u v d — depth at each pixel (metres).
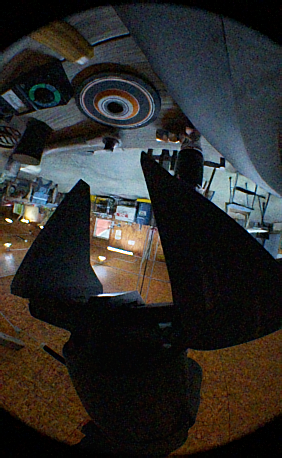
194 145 0.157
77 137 0.214
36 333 1.053
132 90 0.104
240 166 0.096
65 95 0.093
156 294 3.076
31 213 8.789
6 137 0.170
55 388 0.472
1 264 2.126
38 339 0.981
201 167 0.159
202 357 1.222
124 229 6.761
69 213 0.075
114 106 0.139
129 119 0.161
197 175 0.156
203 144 0.196
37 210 8.554
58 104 0.102
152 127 0.182
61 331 1.290
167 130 0.169
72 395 0.476
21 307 1.340
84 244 0.085
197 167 0.156
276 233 4.168
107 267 4.292
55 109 0.131
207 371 0.964
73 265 0.074
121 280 3.526
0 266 2.029
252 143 0.058
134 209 5.870
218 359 1.142
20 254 3.131
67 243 0.072
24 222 8.971
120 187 4.304
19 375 0.374
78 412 0.303
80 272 0.079
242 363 0.957
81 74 0.076
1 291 1.376
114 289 2.939
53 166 2.766
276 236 4.111
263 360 0.862
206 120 0.061
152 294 3.044
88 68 0.068
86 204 0.090
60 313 0.062
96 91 0.104
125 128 0.185
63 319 0.052
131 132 0.203
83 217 0.086
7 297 1.347
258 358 0.942
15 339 0.727
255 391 0.406
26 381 0.362
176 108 0.130
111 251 6.629
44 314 0.073
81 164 2.597
